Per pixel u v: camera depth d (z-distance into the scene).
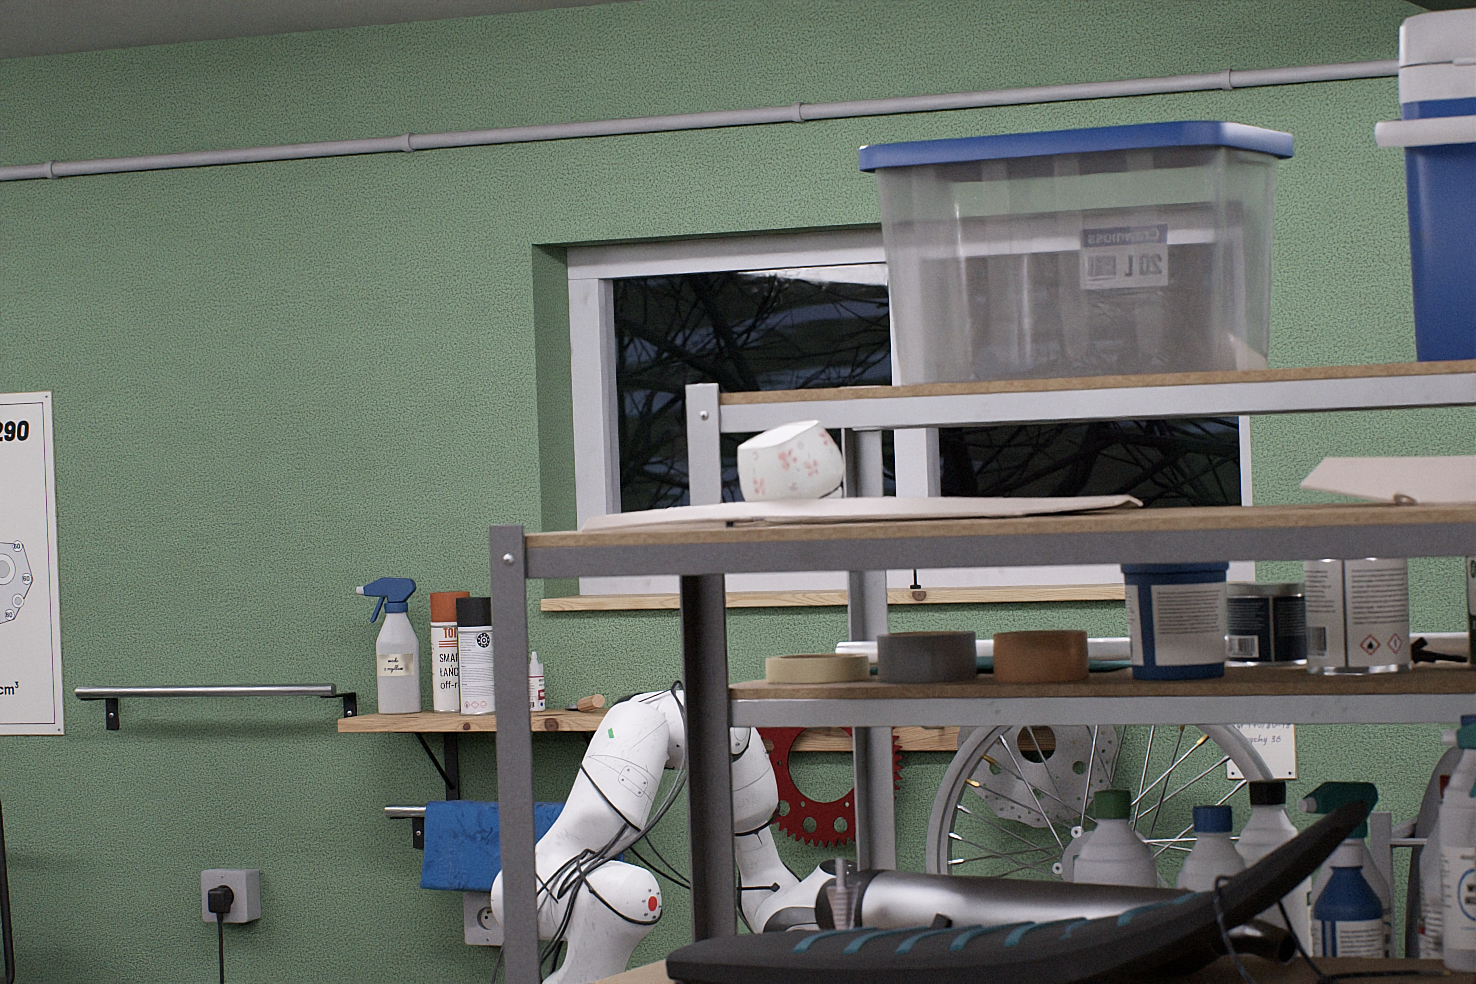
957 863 5.758
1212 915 3.277
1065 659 3.797
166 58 6.521
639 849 6.194
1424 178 3.687
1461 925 3.472
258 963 6.488
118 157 6.541
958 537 3.306
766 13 6.072
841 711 3.836
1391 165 5.671
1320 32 5.710
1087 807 5.808
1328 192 5.711
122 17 6.128
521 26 6.247
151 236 6.541
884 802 4.294
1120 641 4.108
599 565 3.446
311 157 6.411
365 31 6.365
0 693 6.683
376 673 6.383
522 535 3.471
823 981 3.405
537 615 6.260
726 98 6.103
